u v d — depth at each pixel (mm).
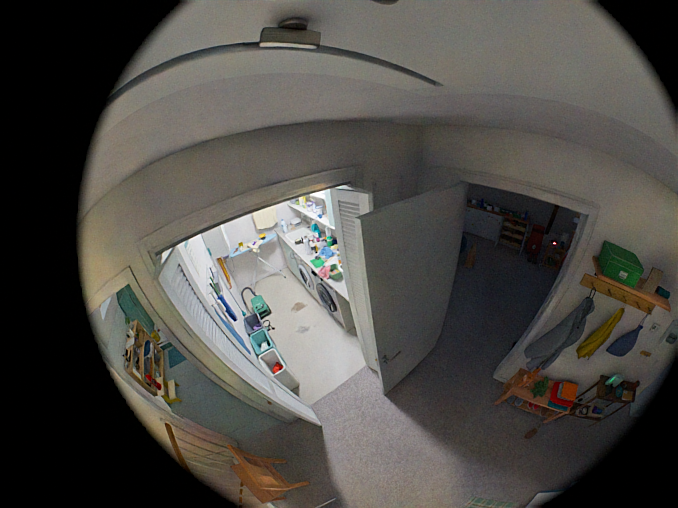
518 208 4149
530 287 2908
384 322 1042
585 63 54
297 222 3404
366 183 1159
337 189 1003
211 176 525
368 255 778
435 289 1425
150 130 107
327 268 2117
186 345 488
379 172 1208
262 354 1494
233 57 82
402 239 910
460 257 3951
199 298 558
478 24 74
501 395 1309
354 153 1023
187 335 501
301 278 3091
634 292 389
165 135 176
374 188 1211
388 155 1217
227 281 2062
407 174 1420
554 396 847
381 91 375
